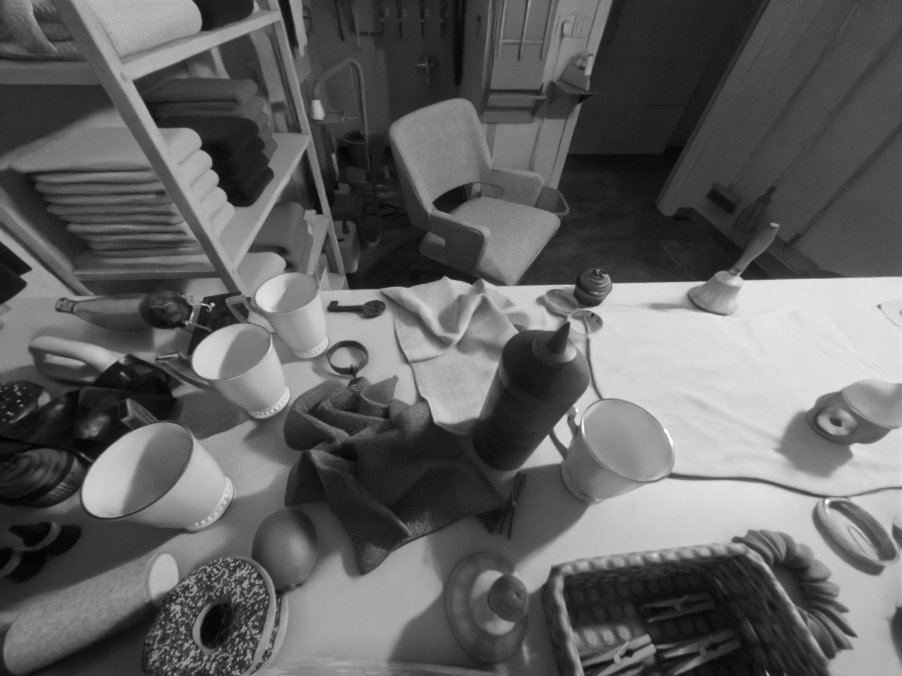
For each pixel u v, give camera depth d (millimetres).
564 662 261
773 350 549
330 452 392
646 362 526
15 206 614
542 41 1742
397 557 349
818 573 327
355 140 2931
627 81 3014
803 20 1796
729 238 2309
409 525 363
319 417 418
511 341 305
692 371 515
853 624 320
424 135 1452
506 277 1354
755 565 287
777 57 1914
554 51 1833
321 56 2804
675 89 3083
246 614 254
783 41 1860
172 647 240
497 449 369
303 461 360
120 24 482
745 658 298
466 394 472
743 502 392
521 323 564
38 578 331
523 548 356
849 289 664
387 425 417
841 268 1701
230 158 831
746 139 2170
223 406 463
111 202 654
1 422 401
